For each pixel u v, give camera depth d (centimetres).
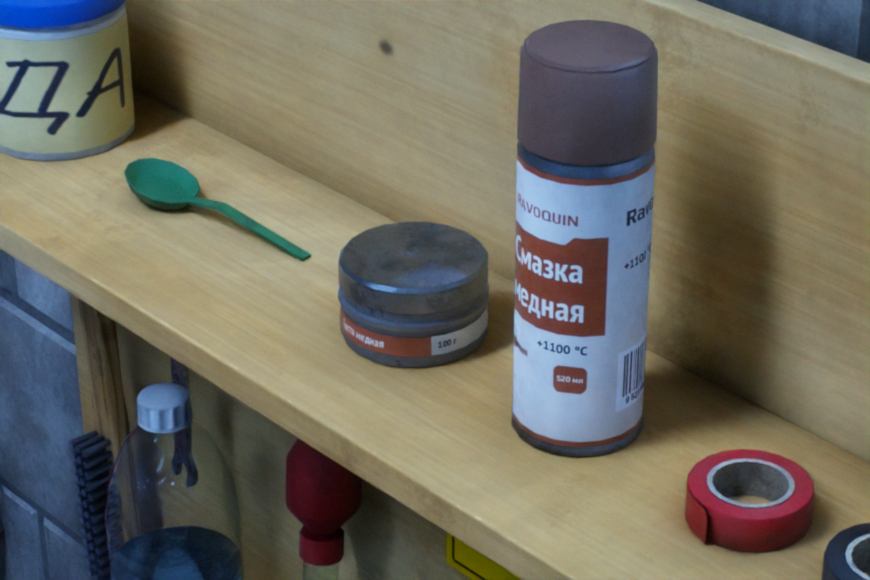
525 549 97.9
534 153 98.0
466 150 119.1
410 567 137.2
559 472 103.2
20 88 130.9
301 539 136.2
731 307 107.5
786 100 100.2
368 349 111.8
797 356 105.2
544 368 102.5
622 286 100.3
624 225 98.7
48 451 176.8
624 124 96.2
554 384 102.6
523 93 97.4
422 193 123.3
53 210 127.4
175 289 119.0
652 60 96.4
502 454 104.5
